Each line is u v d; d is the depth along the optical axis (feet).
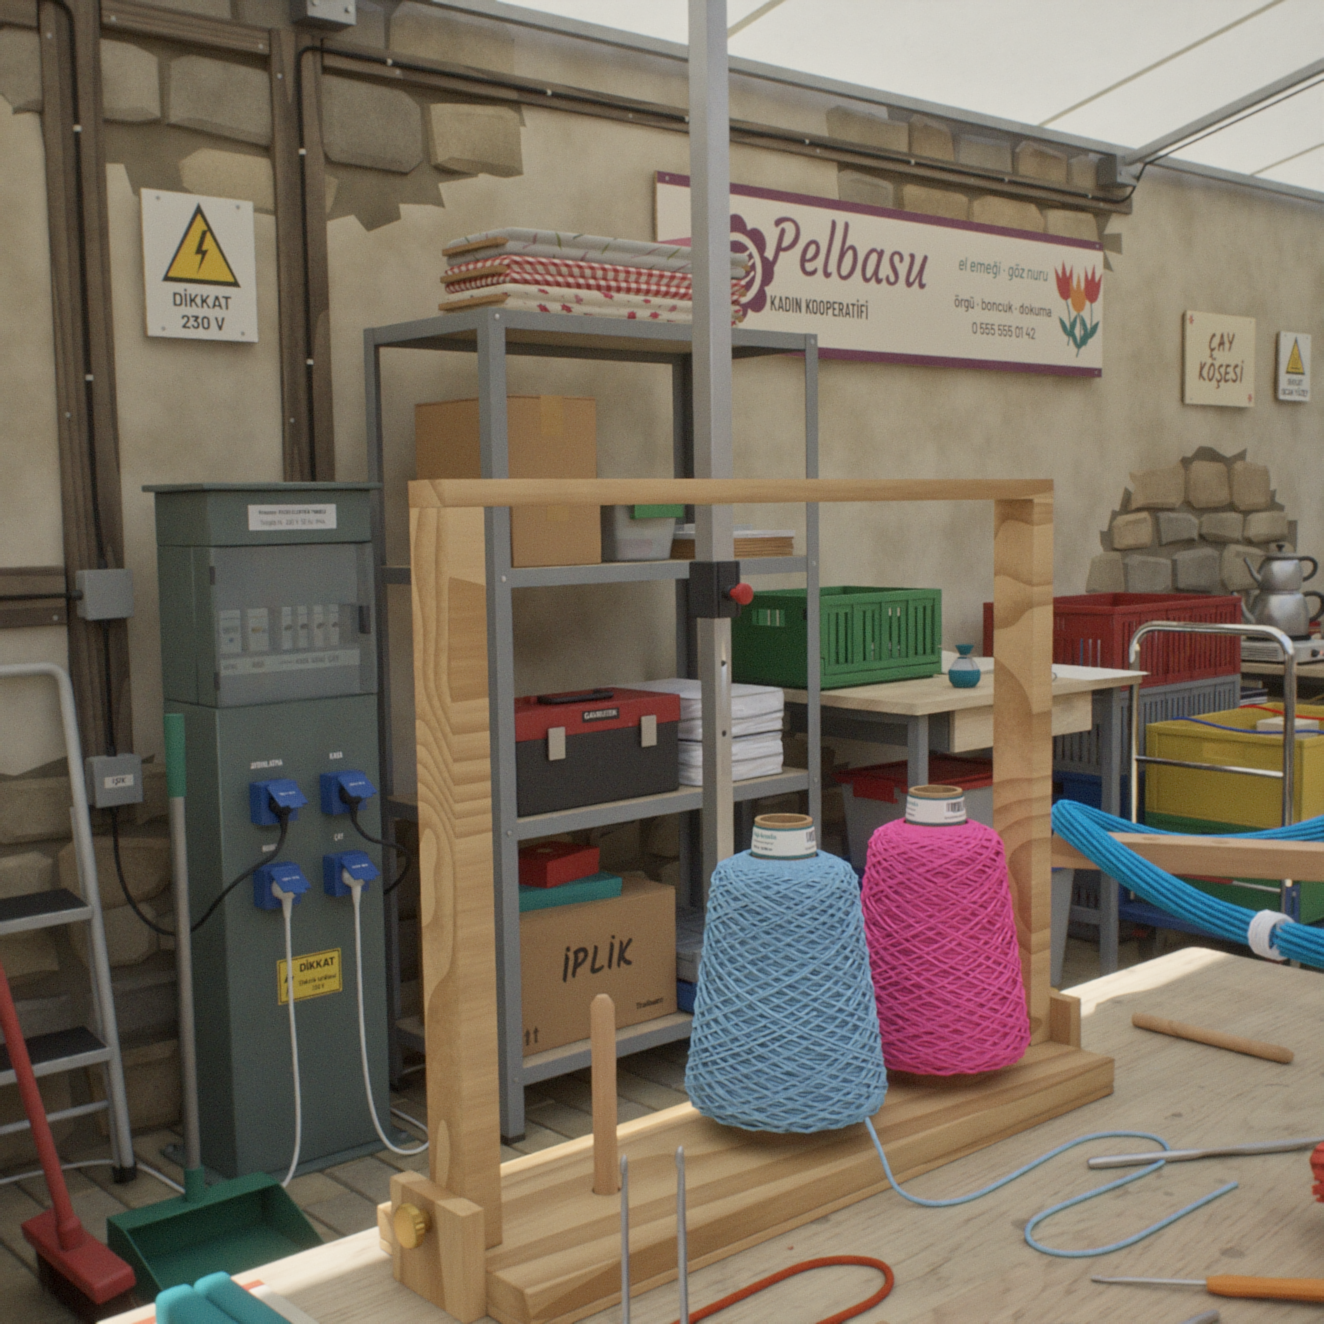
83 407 9.146
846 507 13.358
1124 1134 3.077
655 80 11.764
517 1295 2.368
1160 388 16.214
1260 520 17.613
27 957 9.181
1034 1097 3.124
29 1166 9.303
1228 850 3.591
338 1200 8.777
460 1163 2.458
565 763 9.726
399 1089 10.403
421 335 9.569
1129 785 12.840
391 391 10.495
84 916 8.934
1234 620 14.466
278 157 9.826
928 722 11.225
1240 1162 2.949
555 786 9.685
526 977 9.701
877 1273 2.545
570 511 9.633
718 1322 2.400
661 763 10.243
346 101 10.141
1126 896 12.944
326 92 10.054
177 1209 8.026
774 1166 2.783
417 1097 10.301
